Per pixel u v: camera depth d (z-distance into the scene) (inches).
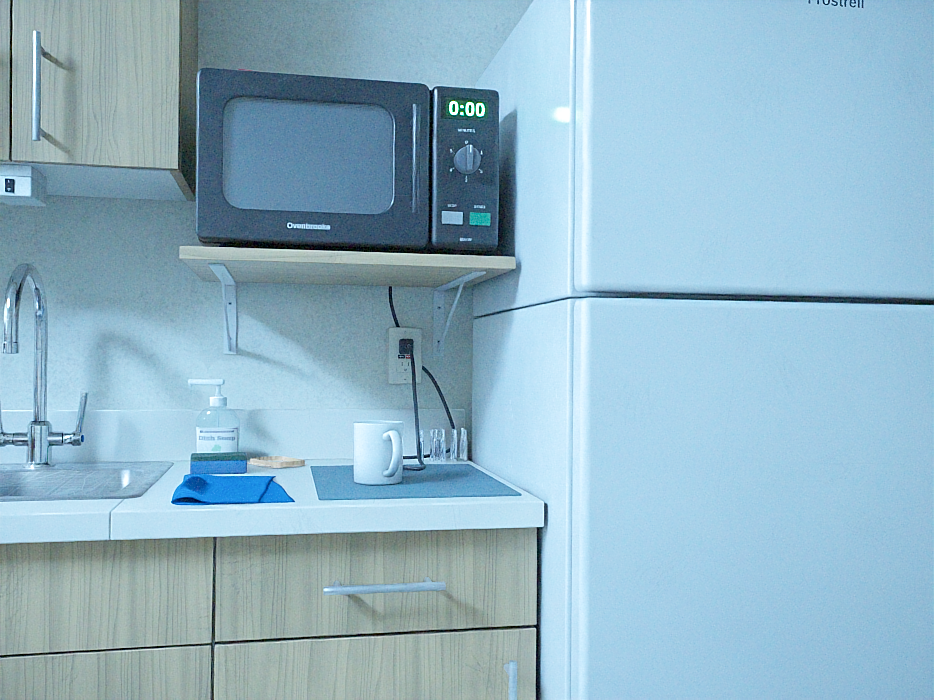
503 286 63.82
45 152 58.22
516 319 60.17
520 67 59.89
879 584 50.04
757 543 48.63
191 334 71.70
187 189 66.65
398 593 51.83
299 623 50.72
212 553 49.83
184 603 49.51
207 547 49.77
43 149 58.19
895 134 50.42
